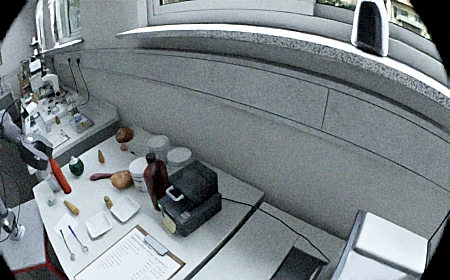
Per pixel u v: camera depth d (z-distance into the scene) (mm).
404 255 220
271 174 759
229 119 764
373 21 280
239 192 800
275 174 747
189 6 671
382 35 288
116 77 1177
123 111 1319
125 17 851
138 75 922
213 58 617
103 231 630
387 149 399
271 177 766
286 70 493
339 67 437
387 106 359
